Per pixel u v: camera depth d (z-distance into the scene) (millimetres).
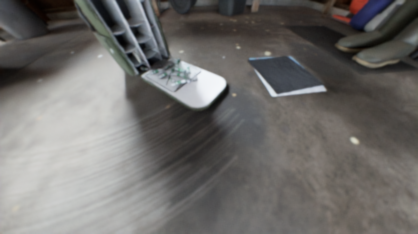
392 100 345
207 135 279
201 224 180
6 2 679
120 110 331
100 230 173
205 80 384
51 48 669
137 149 259
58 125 301
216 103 341
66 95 380
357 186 204
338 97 355
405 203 183
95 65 504
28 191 204
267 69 445
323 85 392
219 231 174
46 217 180
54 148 259
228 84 393
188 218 185
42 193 202
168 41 644
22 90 406
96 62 522
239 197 202
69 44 697
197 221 182
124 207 192
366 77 425
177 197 203
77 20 1154
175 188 212
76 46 667
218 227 177
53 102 360
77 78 444
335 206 187
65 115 323
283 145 260
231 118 308
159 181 219
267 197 201
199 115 315
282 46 592
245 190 209
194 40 642
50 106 348
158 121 305
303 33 721
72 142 269
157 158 247
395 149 245
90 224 177
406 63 494
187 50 562
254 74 429
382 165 225
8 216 179
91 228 174
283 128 287
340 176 216
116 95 372
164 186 214
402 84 399
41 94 388
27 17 775
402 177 209
